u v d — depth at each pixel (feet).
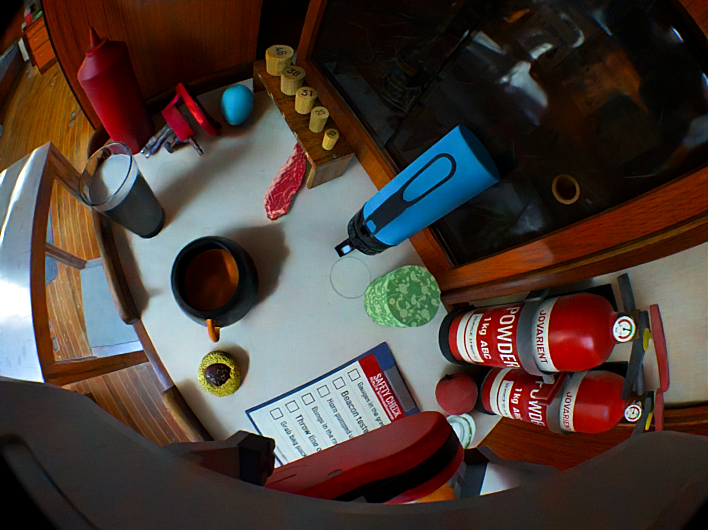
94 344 1.929
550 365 0.688
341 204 1.346
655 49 0.534
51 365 0.549
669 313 0.464
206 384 0.849
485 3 0.727
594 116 0.782
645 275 0.537
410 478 0.186
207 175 1.128
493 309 1.036
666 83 0.598
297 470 0.248
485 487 0.198
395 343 1.246
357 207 1.374
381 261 1.339
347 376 1.108
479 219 1.519
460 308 1.272
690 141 0.432
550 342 0.678
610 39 0.464
